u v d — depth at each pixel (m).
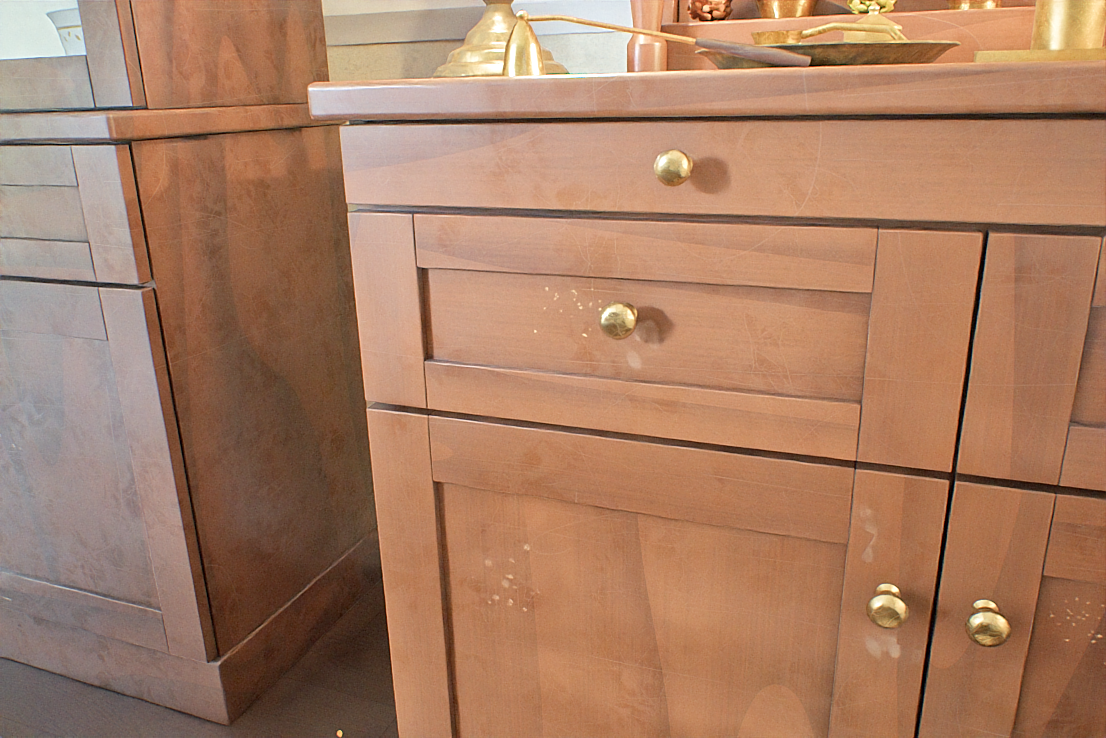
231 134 1.028
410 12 1.153
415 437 0.751
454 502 0.767
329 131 1.207
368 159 0.683
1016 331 0.550
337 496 1.311
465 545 0.778
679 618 0.719
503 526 0.756
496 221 0.660
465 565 0.785
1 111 1.000
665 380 0.658
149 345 0.945
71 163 0.906
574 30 1.097
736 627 0.701
